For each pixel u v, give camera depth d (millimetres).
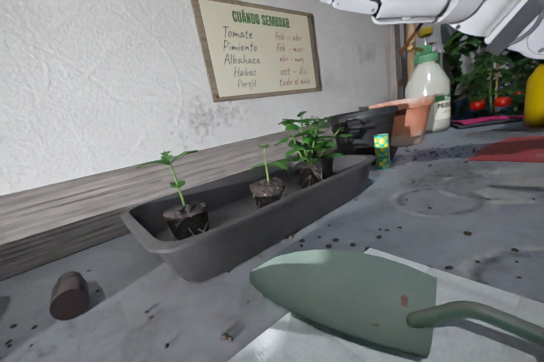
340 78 772
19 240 307
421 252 208
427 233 235
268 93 589
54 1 350
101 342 175
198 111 494
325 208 309
